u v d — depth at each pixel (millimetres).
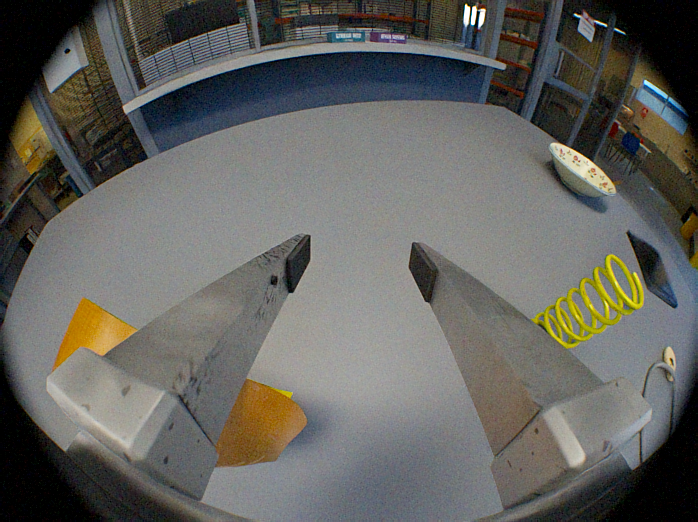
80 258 235
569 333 116
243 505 96
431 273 75
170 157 407
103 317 54
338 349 173
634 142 1871
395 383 156
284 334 180
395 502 103
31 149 1359
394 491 108
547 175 338
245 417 79
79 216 316
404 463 120
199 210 278
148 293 200
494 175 320
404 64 820
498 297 56
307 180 305
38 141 1409
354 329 182
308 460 123
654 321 148
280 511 97
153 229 262
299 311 192
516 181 314
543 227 251
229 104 746
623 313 77
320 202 276
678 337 118
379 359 167
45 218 1249
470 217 259
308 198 281
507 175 324
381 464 121
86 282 206
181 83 513
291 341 176
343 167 323
